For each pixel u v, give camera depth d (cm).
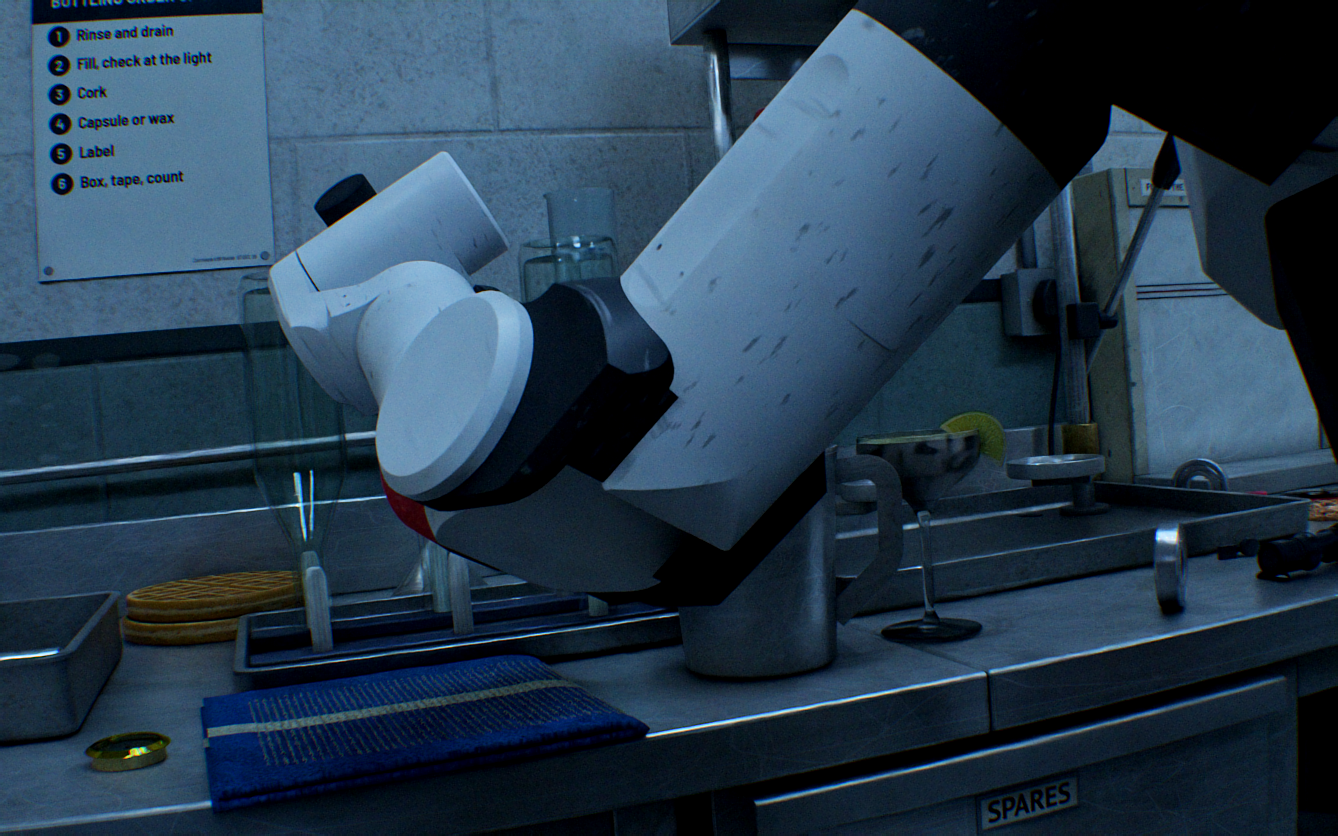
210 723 70.2
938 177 35.3
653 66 142.1
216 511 123.0
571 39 138.8
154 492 123.7
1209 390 153.9
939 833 75.1
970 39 34.4
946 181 35.4
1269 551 90.7
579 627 86.8
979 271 38.1
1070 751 74.6
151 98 123.1
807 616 77.0
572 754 64.8
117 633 96.5
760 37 125.0
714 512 39.5
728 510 39.5
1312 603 82.7
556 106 138.2
